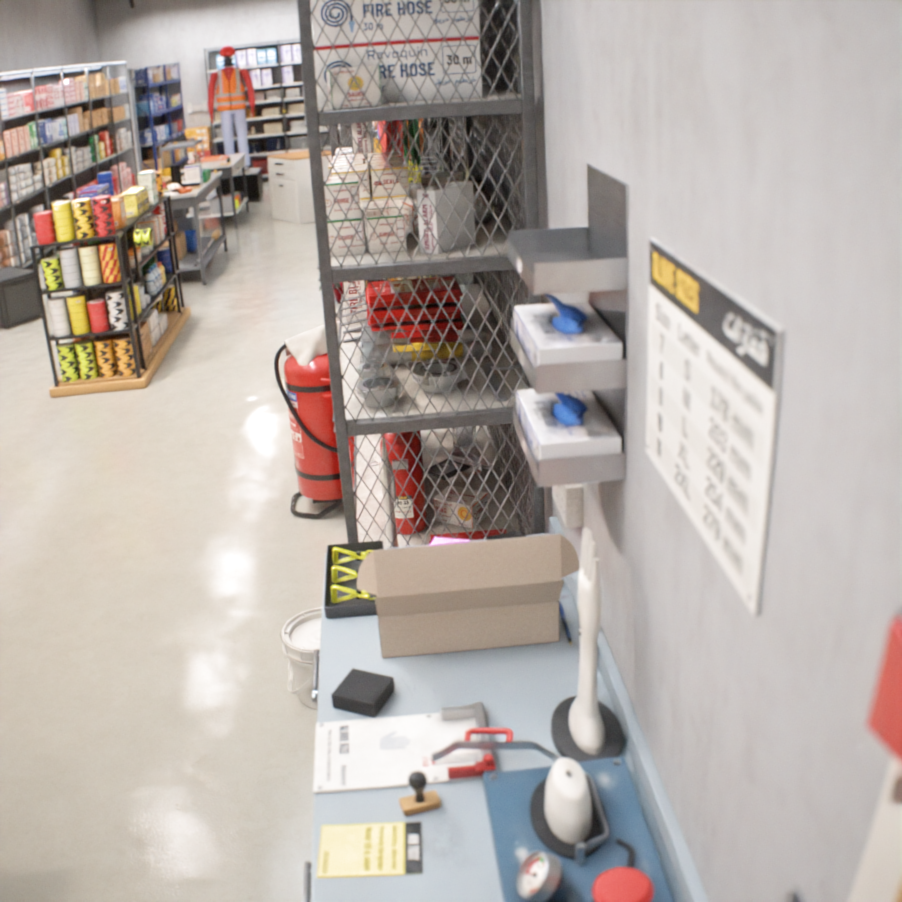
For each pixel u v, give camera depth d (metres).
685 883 1.192
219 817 2.587
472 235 2.078
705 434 1.062
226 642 3.402
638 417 1.374
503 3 2.039
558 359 1.404
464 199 2.030
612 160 1.372
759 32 0.789
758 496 0.914
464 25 1.873
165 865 2.411
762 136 0.822
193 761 2.812
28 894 2.281
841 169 0.680
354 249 2.047
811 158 0.729
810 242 0.753
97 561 3.985
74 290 5.759
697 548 1.142
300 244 10.025
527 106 1.842
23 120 10.892
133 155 15.105
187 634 3.457
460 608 1.727
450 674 1.710
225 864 2.419
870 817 0.701
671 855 1.261
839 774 0.762
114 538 4.172
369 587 1.654
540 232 1.572
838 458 0.743
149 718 3.007
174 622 3.533
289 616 3.546
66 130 11.317
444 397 2.196
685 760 1.245
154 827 2.546
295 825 2.557
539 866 1.185
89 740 2.901
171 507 4.434
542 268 1.340
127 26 14.229
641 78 1.174
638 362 1.347
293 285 8.327
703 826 1.171
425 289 2.591
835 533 0.758
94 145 12.584
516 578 1.662
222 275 8.909
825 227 0.722
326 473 4.174
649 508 1.354
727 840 1.073
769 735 0.930
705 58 0.935
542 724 1.569
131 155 15.101
